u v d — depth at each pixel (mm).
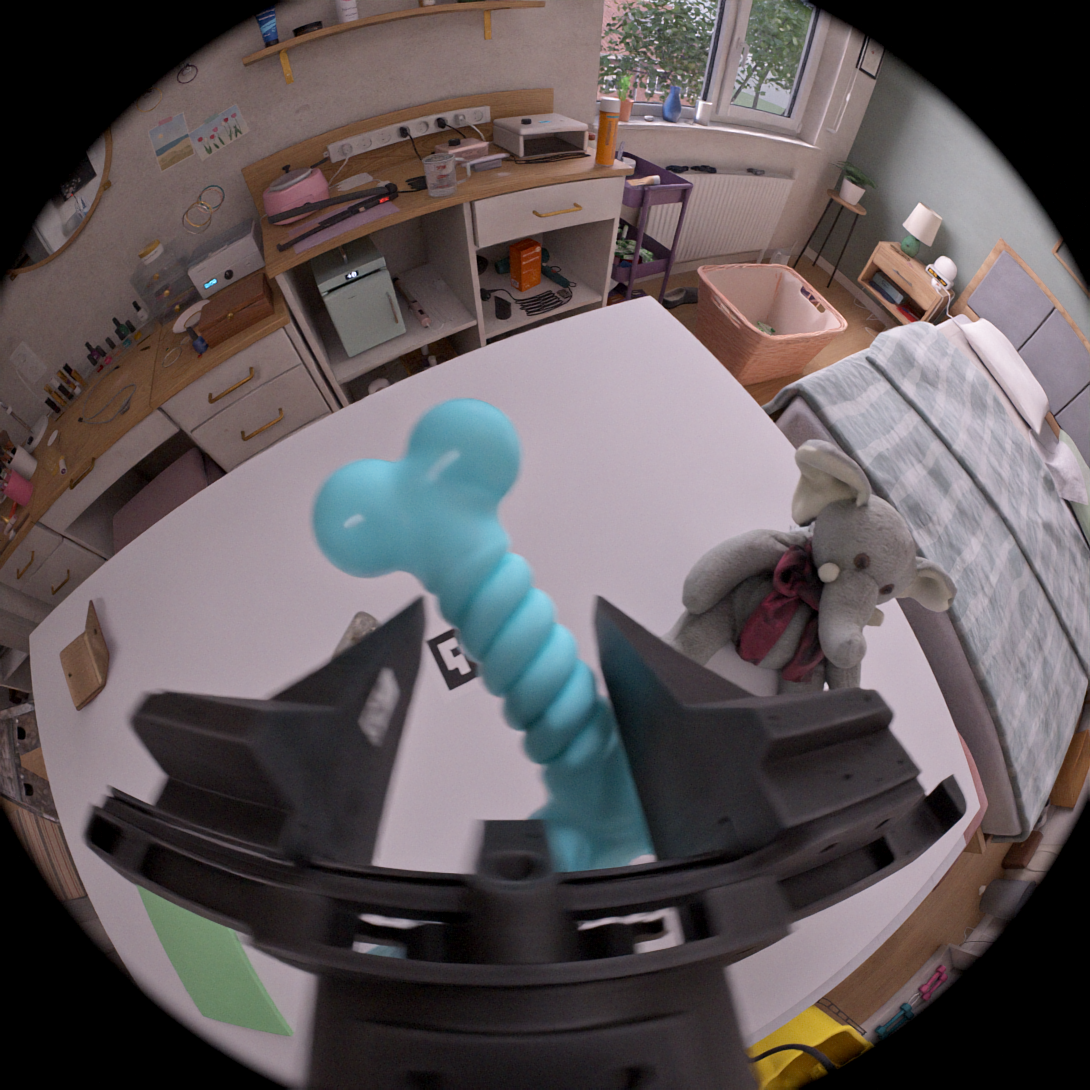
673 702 75
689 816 67
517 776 351
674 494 458
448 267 1092
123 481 1043
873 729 50
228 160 586
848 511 258
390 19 390
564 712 102
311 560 424
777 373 1602
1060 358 850
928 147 876
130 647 373
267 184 695
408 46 539
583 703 104
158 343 727
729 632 362
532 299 1257
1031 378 998
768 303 1631
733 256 1969
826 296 1983
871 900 274
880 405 914
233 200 700
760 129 1248
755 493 462
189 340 713
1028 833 432
